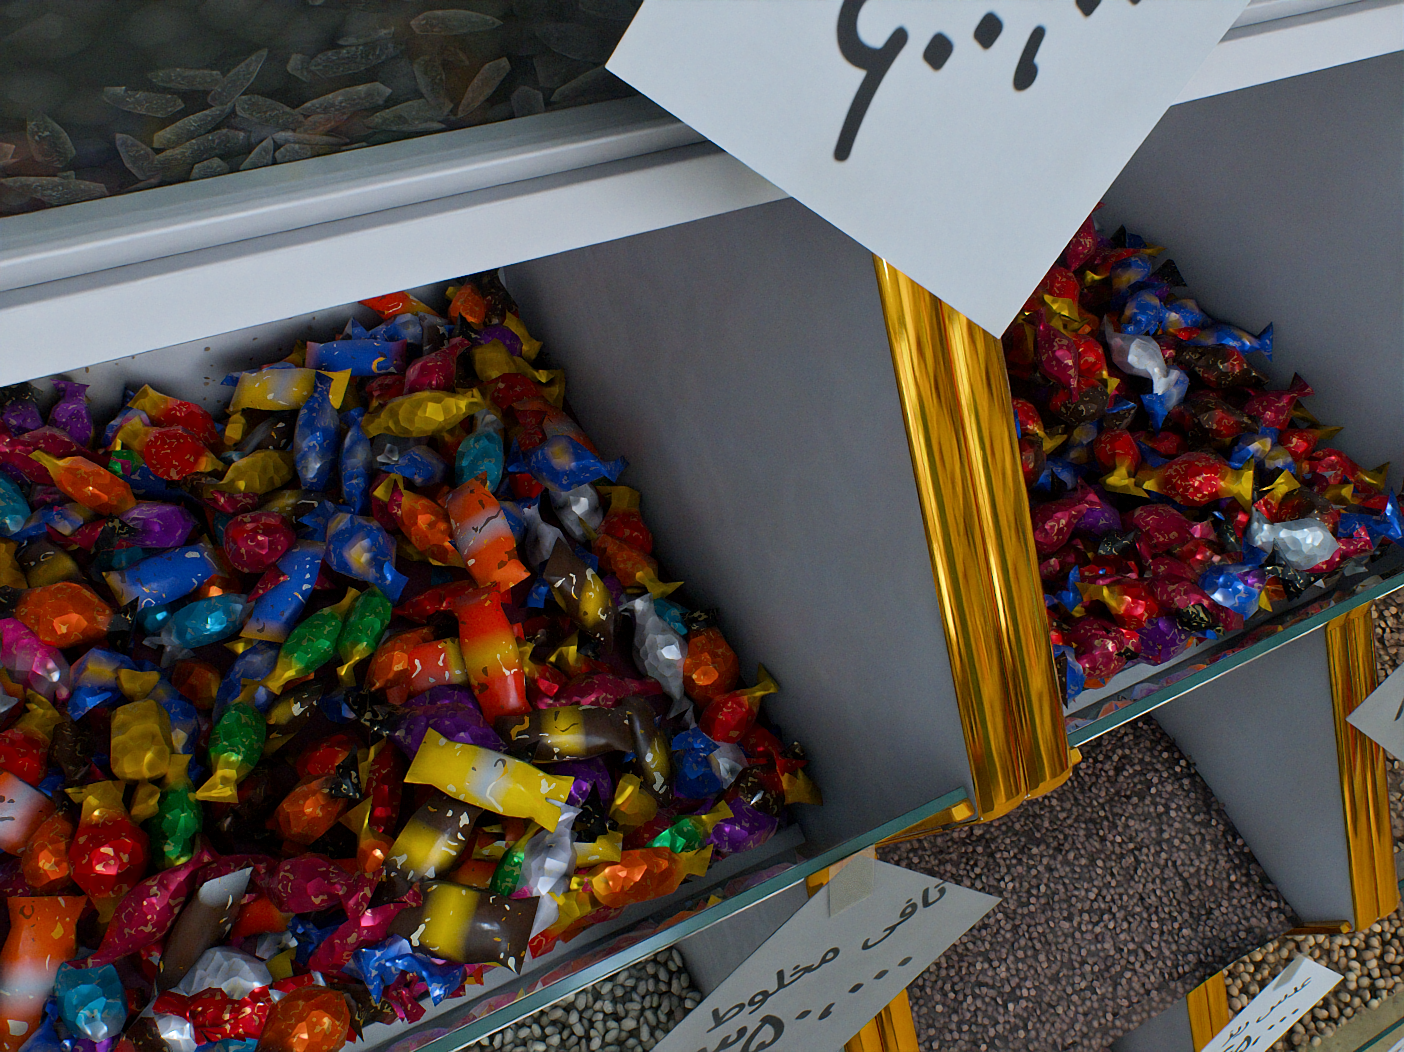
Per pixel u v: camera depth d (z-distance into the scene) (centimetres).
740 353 37.4
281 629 41.9
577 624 42.5
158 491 48.6
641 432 47.8
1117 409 51.6
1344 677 58.7
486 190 24.5
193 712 40.9
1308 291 53.0
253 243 22.7
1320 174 50.7
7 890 35.4
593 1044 65.4
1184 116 56.0
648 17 15.6
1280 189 52.6
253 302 23.0
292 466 49.0
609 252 44.8
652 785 40.5
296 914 34.8
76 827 36.4
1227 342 54.8
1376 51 35.3
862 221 19.5
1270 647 37.2
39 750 38.2
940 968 60.7
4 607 40.7
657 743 41.1
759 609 42.5
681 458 44.7
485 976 41.0
